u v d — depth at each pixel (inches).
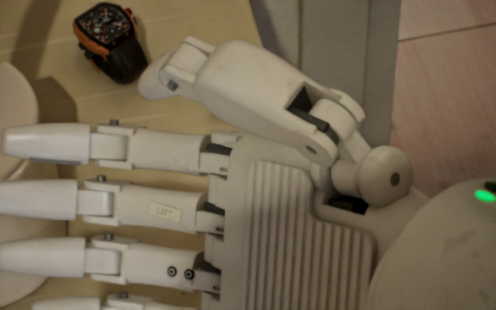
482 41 68.19
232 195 17.38
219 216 17.97
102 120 27.45
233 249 17.37
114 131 18.45
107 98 27.80
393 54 44.85
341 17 42.30
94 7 27.65
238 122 15.81
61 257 18.58
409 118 65.28
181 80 16.12
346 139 15.31
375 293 14.04
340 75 44.46
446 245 13.65
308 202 16.04
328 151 15.07
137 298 18.89
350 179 15.57
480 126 64.88
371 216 15.45
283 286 16.43
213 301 17.87
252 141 17.37
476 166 63.44
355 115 15.26
